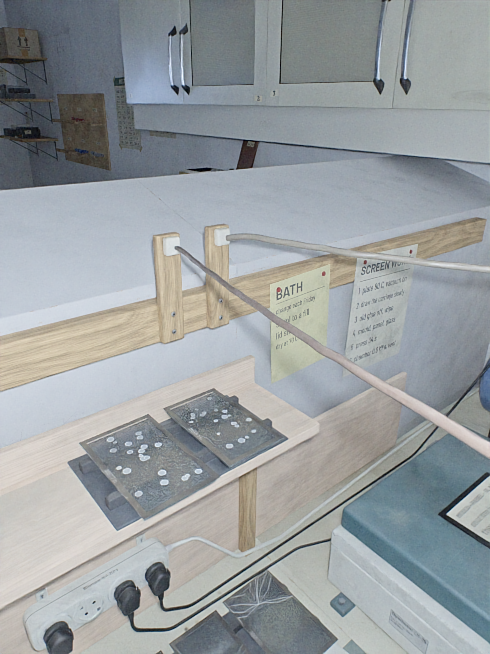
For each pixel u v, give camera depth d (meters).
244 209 1.003
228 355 0.881
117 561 0.779
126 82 2.427
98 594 0.736
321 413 1.136
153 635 0.837
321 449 1.080
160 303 0.697
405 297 1.136
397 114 1.391
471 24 1.155
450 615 0.732
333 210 1.090
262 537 1.029
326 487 1.150
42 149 4.512
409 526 0.823
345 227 1.029
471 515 0.842
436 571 0.744
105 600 0.749
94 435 0.684
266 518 1.031
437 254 1.169
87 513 0.585
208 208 0.973
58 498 0.606
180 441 0.704
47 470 0.652
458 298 1.391
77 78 3.581
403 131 1.390
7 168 4.772
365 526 0.826
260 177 1.163
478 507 0.859
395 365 1.285
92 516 0.581
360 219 1.079
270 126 1.786
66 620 0.715
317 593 0.913
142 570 0.780
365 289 1.023
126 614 0.749
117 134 3.328
